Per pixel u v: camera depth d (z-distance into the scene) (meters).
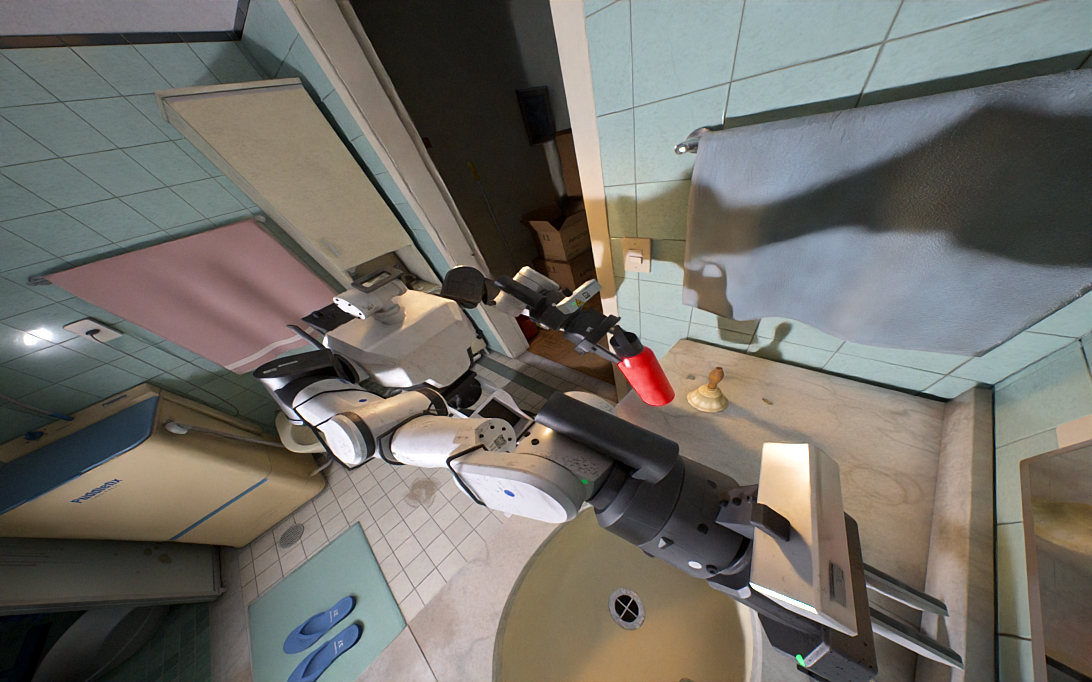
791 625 0.166
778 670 0.351
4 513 0.845
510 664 0.437
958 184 0.324
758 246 0.489
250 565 1.315
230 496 1.251
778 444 0.168
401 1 1.346
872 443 0.529
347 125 1.094
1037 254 0.330
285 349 1.544
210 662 1.055
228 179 1.209
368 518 1.378
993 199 0.315
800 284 0.526
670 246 0.676
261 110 0.971
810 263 0.490
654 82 0.469
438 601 0.475
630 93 0.499
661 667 0.457
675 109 0.479
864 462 0.507
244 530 1.354
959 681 0.286
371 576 1.171
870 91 0.354
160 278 1.145
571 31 0.481
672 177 0.560
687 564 0.180
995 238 0.335
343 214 1.242
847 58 0.346
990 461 0.419
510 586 0.471
